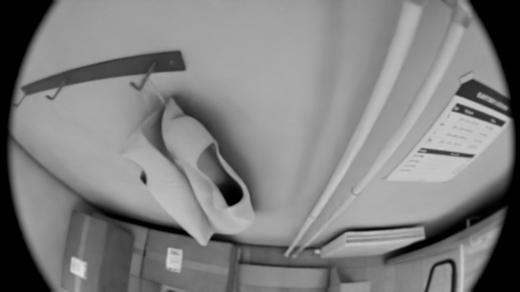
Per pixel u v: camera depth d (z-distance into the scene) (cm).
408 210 86.1
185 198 54.8
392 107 36.9
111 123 49.5
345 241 106.6
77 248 95.7
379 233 107.1
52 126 53.5
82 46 28.9
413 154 48.5
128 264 121.8
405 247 168.5
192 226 68.0
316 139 48.0
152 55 31.7
